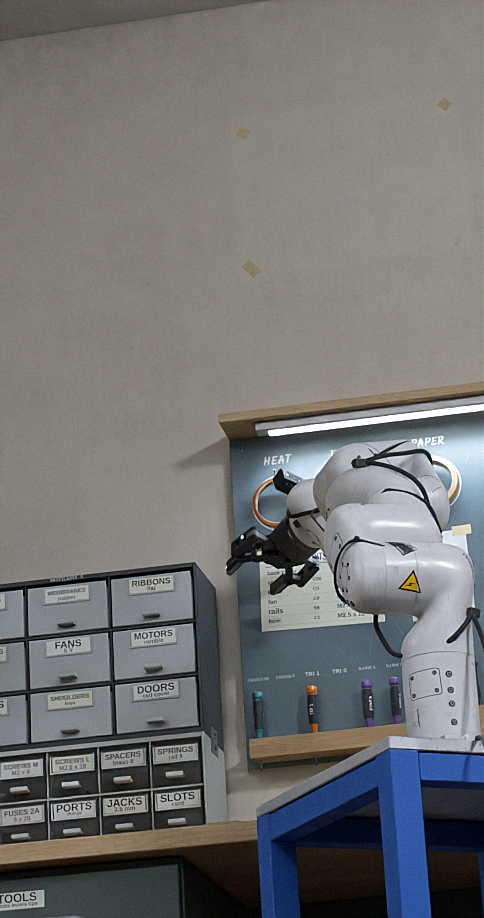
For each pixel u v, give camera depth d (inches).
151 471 172.97
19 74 185.59
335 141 178.65
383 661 164.51
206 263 177.44
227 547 170.04
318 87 180.35
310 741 161.81
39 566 172.26
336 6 182.27
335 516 132.16
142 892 140.22
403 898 114.56
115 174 181.23
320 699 164.49
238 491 170.47
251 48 182.49
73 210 180.92
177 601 162.59
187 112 181.77
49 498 173.80
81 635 163.52
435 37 179.85
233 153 179.92
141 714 160.52
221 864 144.57
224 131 180.66
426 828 132.29
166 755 159.28
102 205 180.60
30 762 160.89
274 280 175.96
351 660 164.96
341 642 165.50
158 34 184.40
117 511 172.48
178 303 176.83
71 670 162.44
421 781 117.29
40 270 179.83
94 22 185.08
